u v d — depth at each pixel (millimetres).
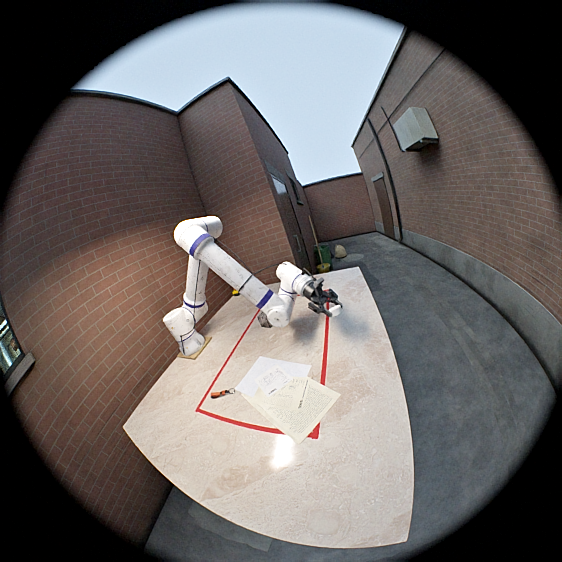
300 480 254
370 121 2400
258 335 962
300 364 669
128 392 695
